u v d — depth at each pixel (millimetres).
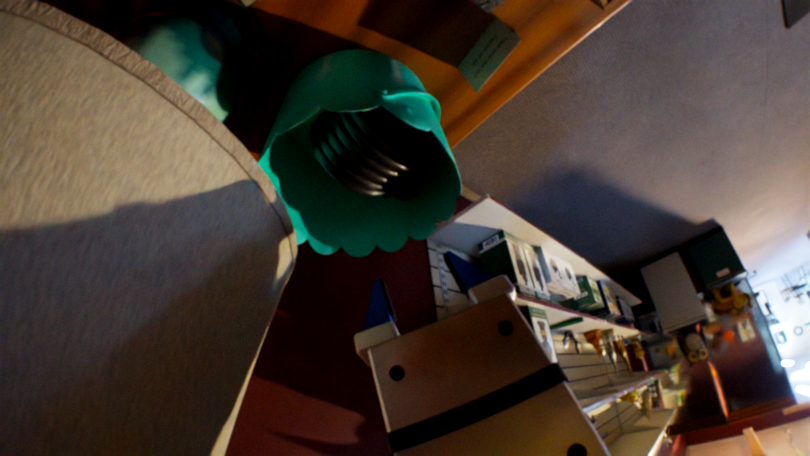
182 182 70
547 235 1199
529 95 1093
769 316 5458
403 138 307
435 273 1097
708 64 874
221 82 170
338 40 242
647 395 1746
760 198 1770
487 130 1251
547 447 78
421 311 979
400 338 121
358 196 374
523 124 1224
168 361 66
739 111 1057
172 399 66
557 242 1257
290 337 669
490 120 1204
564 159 1417
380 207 363
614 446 1395
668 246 2450
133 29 125
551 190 1637
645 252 2518
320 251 329
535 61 266
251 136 325
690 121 1155
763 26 666
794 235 2587
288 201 312
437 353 111
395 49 254
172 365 67
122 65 54
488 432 86
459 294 1133
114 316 53
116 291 54
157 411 61
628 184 1604
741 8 638
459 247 1231
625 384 1625
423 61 267
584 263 1486
